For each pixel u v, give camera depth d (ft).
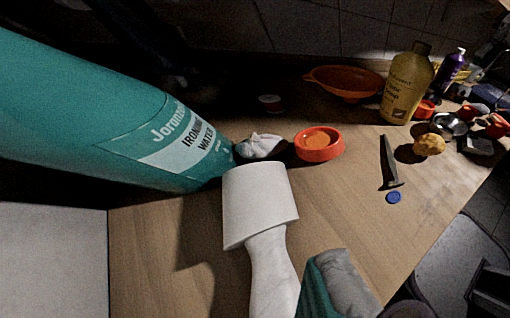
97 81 0.319
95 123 0.312
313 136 0.771
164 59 0.621
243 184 0.529
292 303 0.409
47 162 0.298
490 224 3.520
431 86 2.055
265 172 0.584
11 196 0.351
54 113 0.277
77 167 0.327
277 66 1.231
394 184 0.804
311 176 0.750
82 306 0.346
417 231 0.719
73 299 0.342
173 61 0.636
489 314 1.668
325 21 1.205
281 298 0.406
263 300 0.395
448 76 1.861
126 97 0.353
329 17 1.199
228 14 0.899
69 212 0.413
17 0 0.581
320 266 0.169
